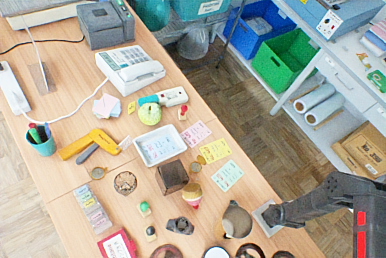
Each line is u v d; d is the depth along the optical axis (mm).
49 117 905
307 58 2381
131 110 971
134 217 807
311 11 1619
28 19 1030
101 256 738
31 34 1060
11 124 865
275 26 2512
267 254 838
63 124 903
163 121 994
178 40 2325
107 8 1051
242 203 903
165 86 1077
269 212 820
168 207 843
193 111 1046
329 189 563
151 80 1045
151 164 869
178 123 1004
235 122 2197
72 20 1144
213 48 2577
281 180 2023
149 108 904
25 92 931
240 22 2337
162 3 1572
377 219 464
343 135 2148
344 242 1887
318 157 2206
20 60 990
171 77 1107
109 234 769
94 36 1024
